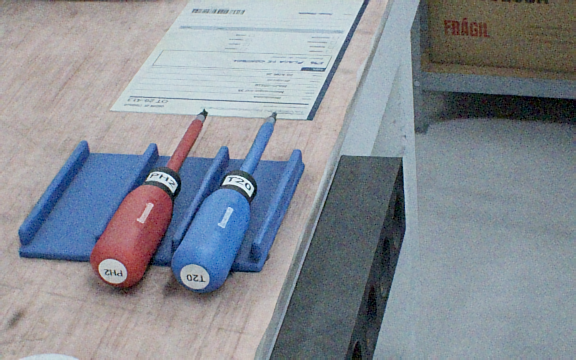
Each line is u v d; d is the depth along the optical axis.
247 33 1.109
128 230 0.810
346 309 0.822
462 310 2.154
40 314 0.807
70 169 0.917
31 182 0.938
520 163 2.513
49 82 1.065
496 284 2.205
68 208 0.894
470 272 2.238
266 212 0.849
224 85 1.035
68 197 0.905
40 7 1.190
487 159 2.534
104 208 0.890
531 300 2.161
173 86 1.040
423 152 2.574
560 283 2.193
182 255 0.791
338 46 1.076
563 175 2.467
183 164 0.930
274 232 0.853
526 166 2.503
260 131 0.923
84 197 0.904
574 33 2.492
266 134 0.920
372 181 0.943
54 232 0.871
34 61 1.099
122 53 1.099
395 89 1.315
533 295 2.172
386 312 1.447
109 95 1.039
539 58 2.538
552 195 2.414
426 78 2.575
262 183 0.901
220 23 1.130
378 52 1.115
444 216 2.384
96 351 0.773
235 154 0.948
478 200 2.419
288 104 1.001
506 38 2.539
